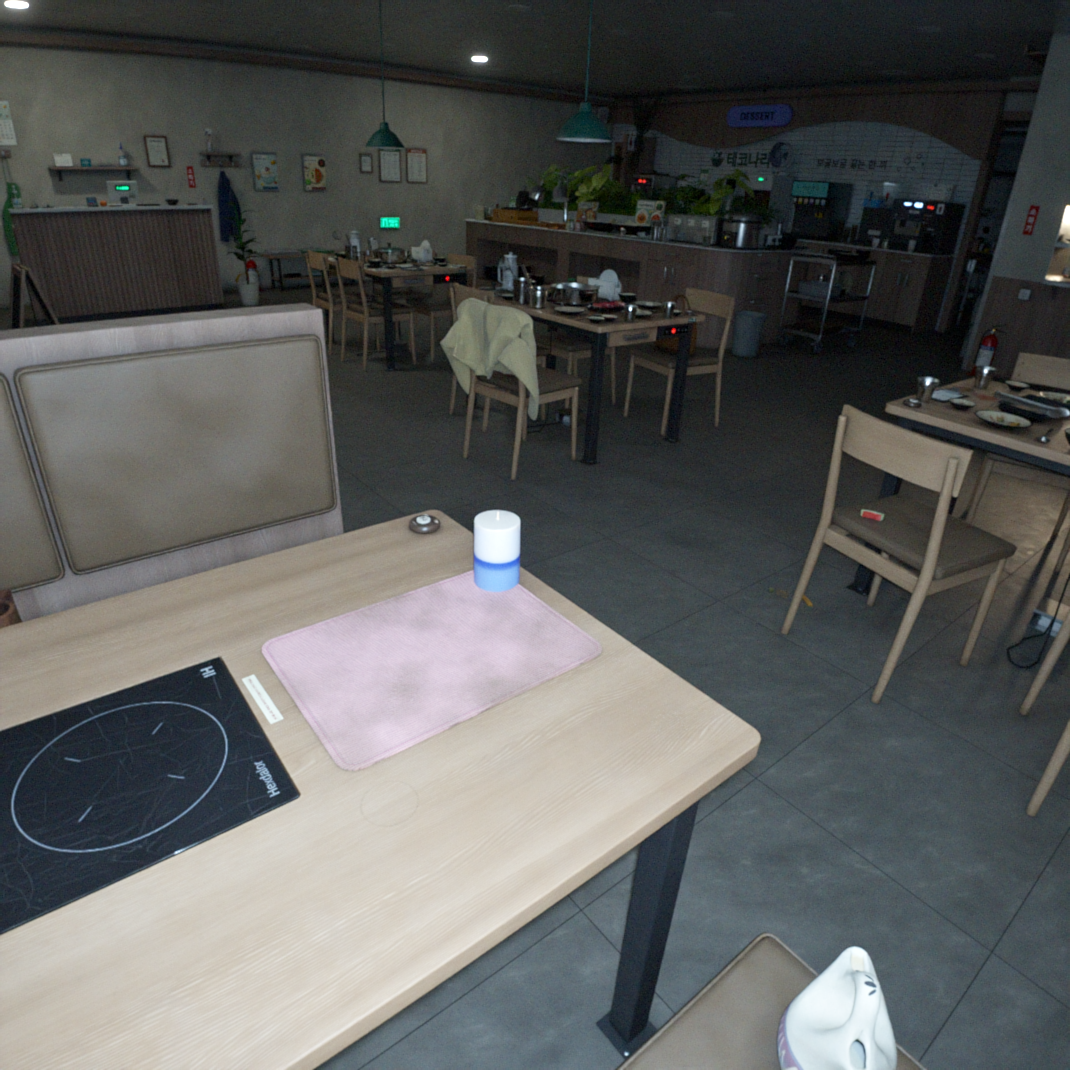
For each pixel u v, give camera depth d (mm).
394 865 659
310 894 626
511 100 10001
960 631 2357
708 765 794
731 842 1550
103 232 6376
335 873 648
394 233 9707
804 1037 680
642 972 1042
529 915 636
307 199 8790
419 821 708
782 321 6834
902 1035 1174
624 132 11135
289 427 1612
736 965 869
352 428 4002
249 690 875
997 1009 1213
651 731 842
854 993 691
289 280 9055
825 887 1449
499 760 789
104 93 7024
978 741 1866
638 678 933
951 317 8083
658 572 2646
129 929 583
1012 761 1798
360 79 8597
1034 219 5512
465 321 3269
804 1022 699
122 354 1352
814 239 8480
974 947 1325
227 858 655
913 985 1257
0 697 835
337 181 8935
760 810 1635
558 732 834
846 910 1400
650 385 5151
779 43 6416
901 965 1293
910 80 7639
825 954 1313
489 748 806
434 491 3241
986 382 2515
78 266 6364
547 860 672
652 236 6607
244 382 1509
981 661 2202
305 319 1581
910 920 1380
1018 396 2307
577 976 1264
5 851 641
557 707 875
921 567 1877
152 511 1482
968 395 2433
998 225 10863
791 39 6213
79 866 634
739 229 6099
